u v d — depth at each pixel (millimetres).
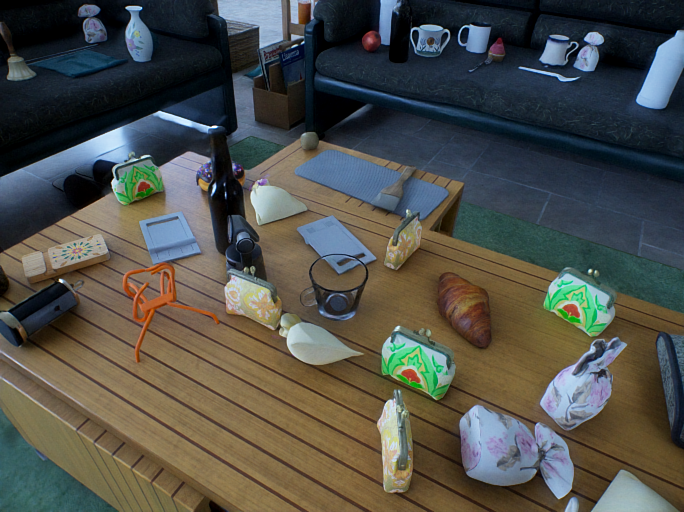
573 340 714
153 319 716
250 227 748
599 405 575
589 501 525
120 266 808
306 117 1987
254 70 2580
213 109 2024
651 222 1677
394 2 1799
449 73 1650
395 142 2108
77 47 1719
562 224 1643
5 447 926
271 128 2175
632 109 1439
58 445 735
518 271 838
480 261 857
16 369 682
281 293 771
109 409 593
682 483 545
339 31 1764
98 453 620
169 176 1053
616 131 1396
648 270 1445
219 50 1840
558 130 1504
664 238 1600
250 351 675
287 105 2089
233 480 530
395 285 797
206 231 897
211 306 742
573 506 426
